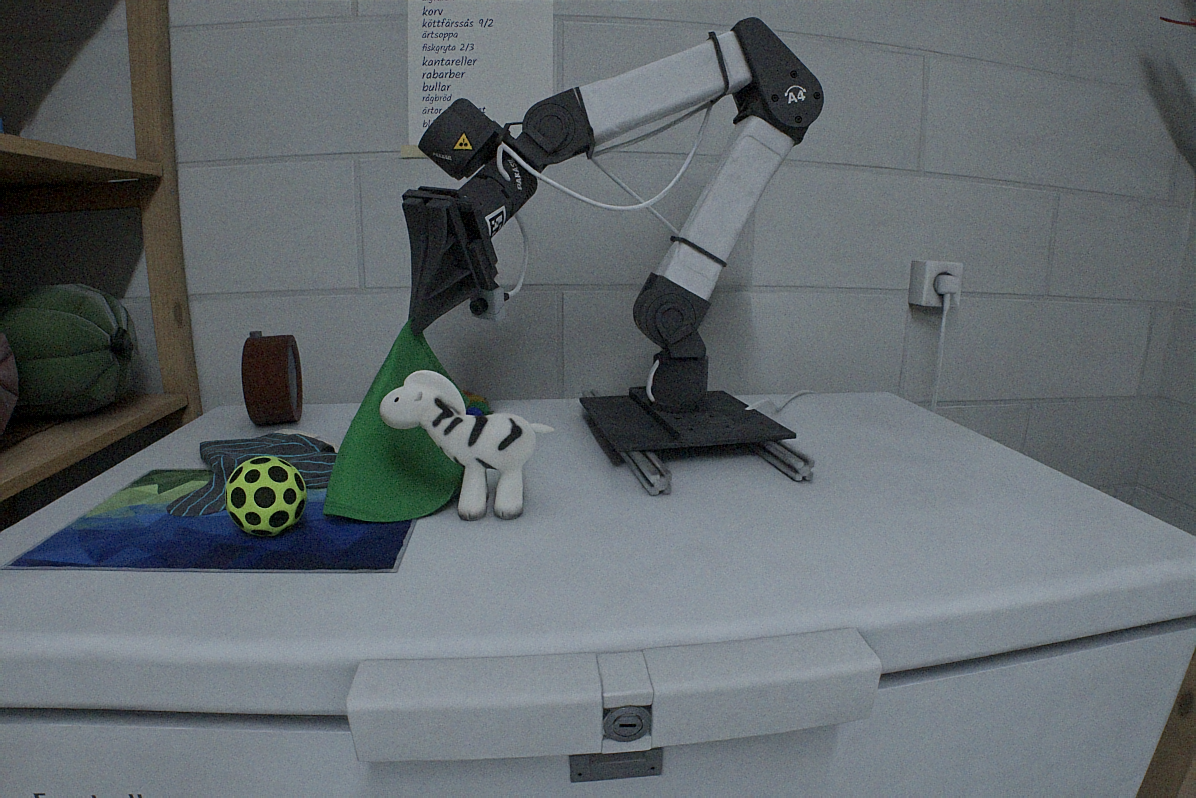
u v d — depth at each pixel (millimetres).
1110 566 406
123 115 786
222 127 812
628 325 963
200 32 773
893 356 1032
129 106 784
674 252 647
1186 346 1064
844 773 405
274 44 793
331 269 886
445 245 545
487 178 590
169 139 784
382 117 841
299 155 838
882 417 802
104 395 706
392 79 829
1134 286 1063
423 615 365
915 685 391
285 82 809
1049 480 575
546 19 830
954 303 972
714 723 326
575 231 917
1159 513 1126
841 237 968
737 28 575
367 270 893
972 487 563
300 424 745
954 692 399
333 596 380
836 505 529
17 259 812
